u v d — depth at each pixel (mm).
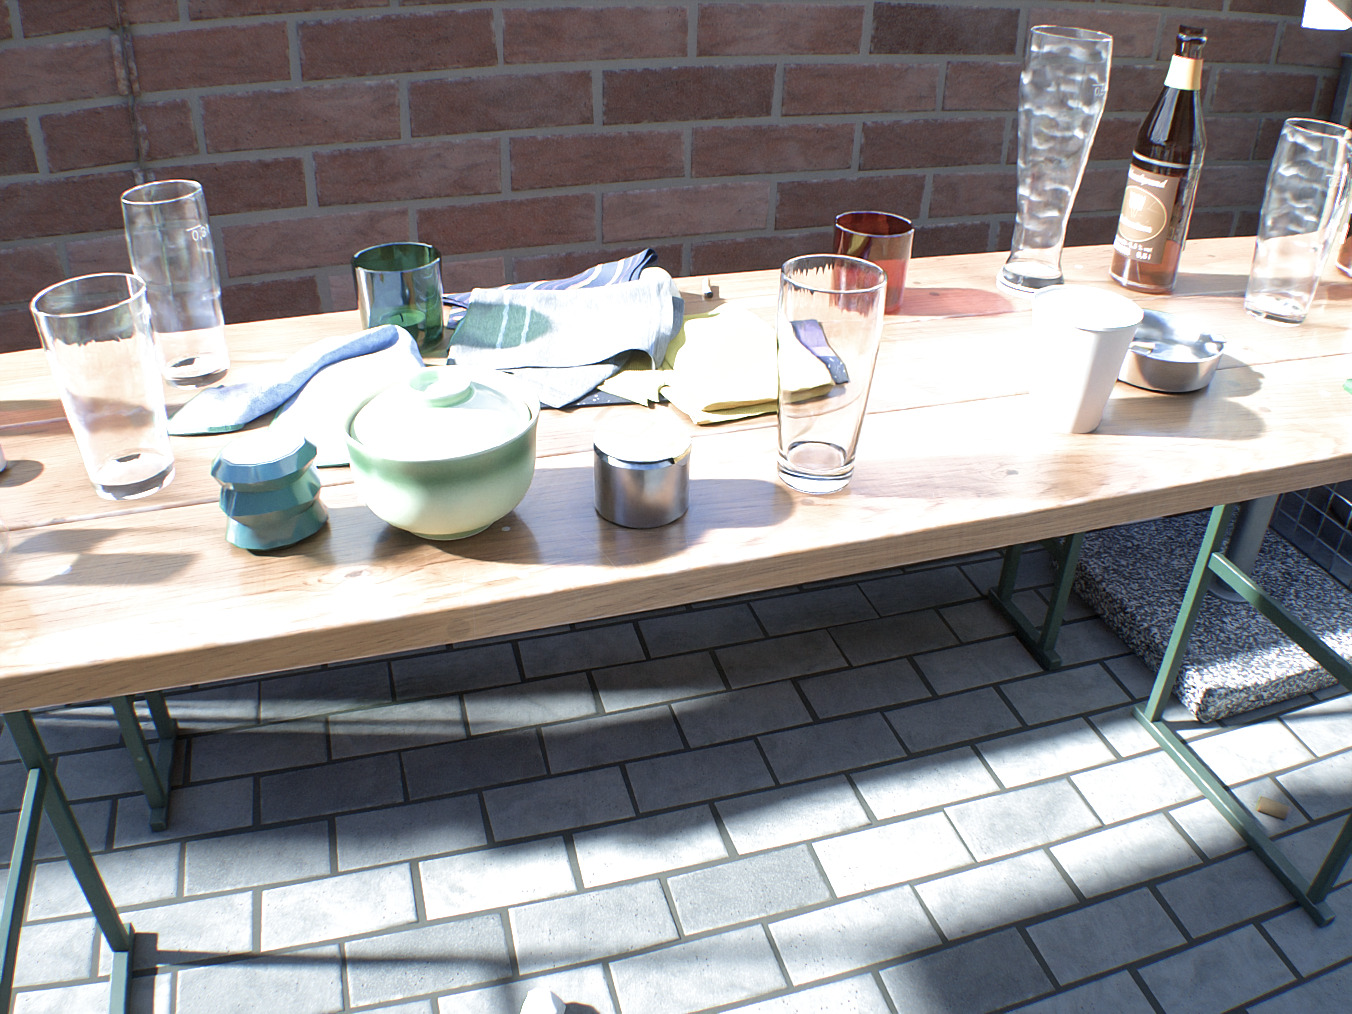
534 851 1406
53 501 687
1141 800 1490
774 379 832
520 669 1717
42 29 1144
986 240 1662
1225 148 1701
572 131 1398
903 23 1445
